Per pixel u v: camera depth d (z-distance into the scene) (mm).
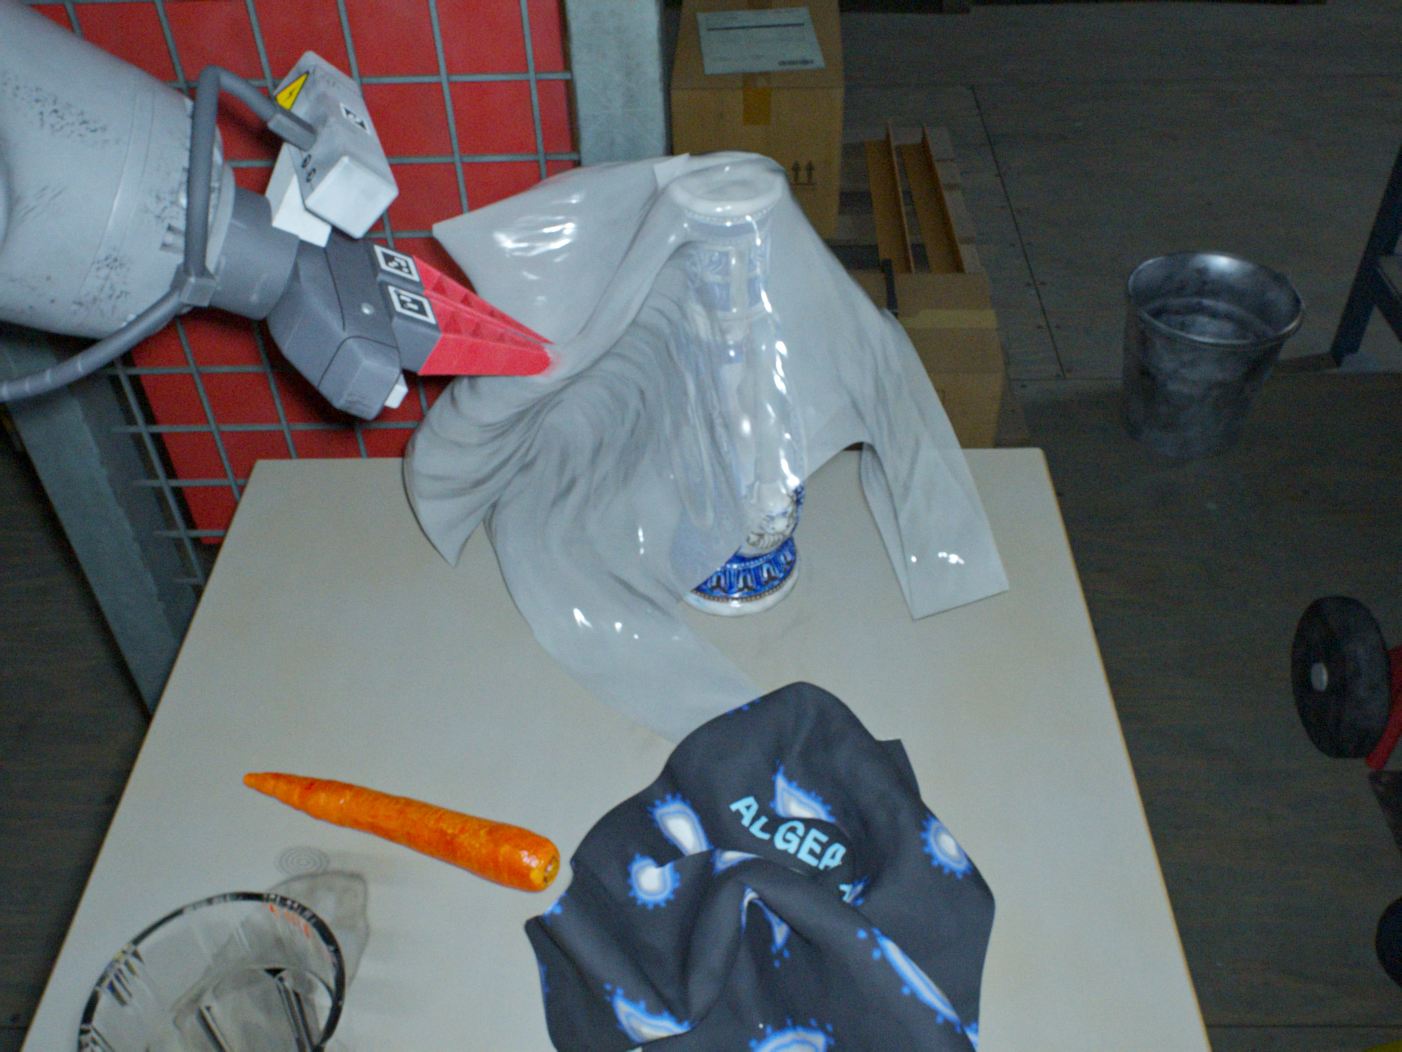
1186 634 1955
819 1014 523
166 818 654
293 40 780
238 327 914
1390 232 2284
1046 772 658
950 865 578
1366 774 1763
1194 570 2051
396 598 761
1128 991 572
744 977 565
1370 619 1683
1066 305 2593
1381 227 2250
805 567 769
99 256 464
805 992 530
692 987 517
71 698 1931
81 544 983
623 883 586
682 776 624
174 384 948
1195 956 1579
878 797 598
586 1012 535
